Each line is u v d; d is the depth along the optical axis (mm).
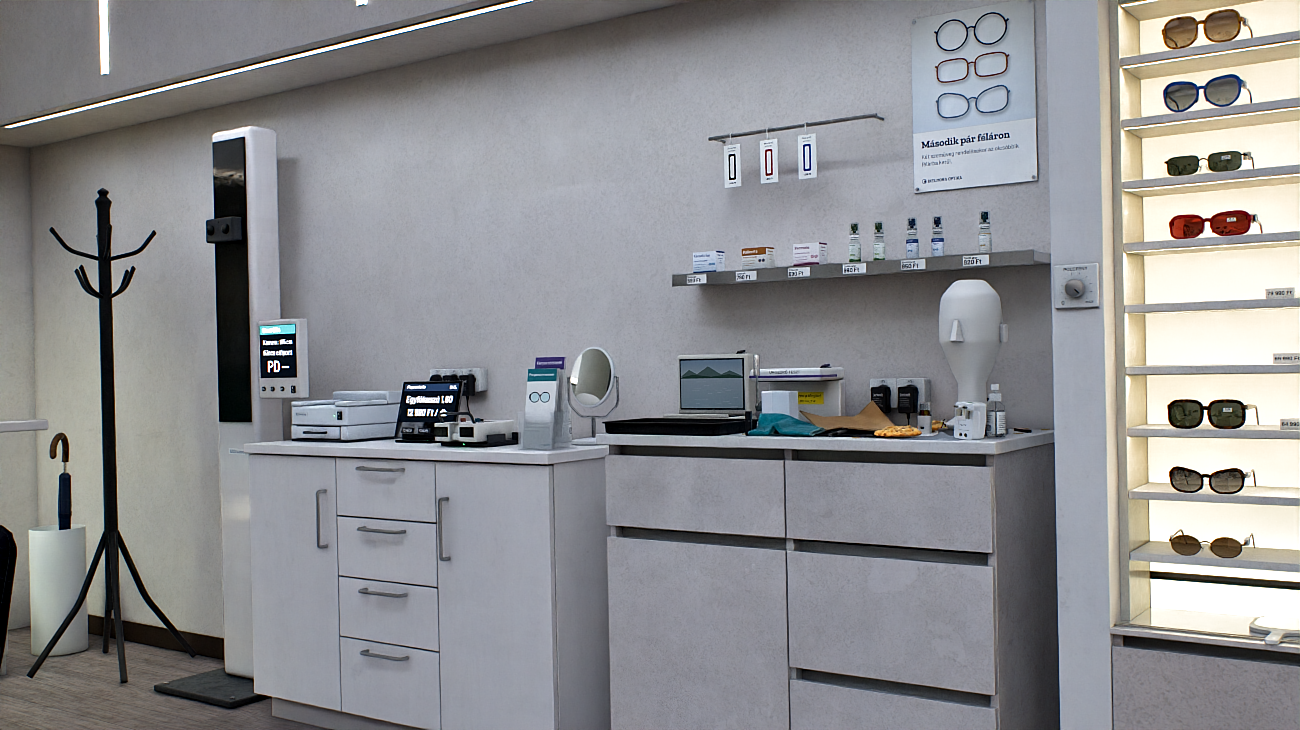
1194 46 2350
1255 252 2440
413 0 3479
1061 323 2427
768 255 3162
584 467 3238
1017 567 2594
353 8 3622
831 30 3144
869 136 3089
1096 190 2385
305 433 3801
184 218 4724
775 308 3251
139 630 4929
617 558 3018
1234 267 2462
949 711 2536
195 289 4692
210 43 4014
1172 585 2539
